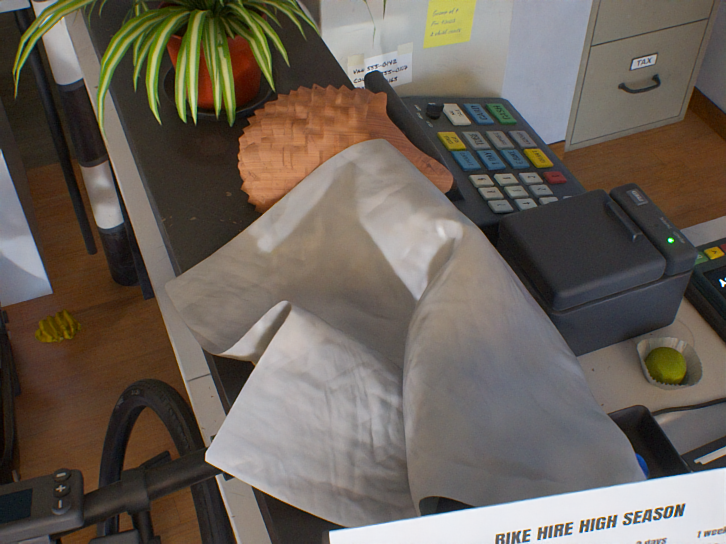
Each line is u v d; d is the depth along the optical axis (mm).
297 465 675
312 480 675
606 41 2357
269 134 820
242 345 729
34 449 1910
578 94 2452
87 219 2232
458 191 1143
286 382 677
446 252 735
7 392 1546
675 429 1020
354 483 678
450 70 1367
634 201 1084
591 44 2346
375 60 1301
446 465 598
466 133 1277
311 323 682
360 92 846
